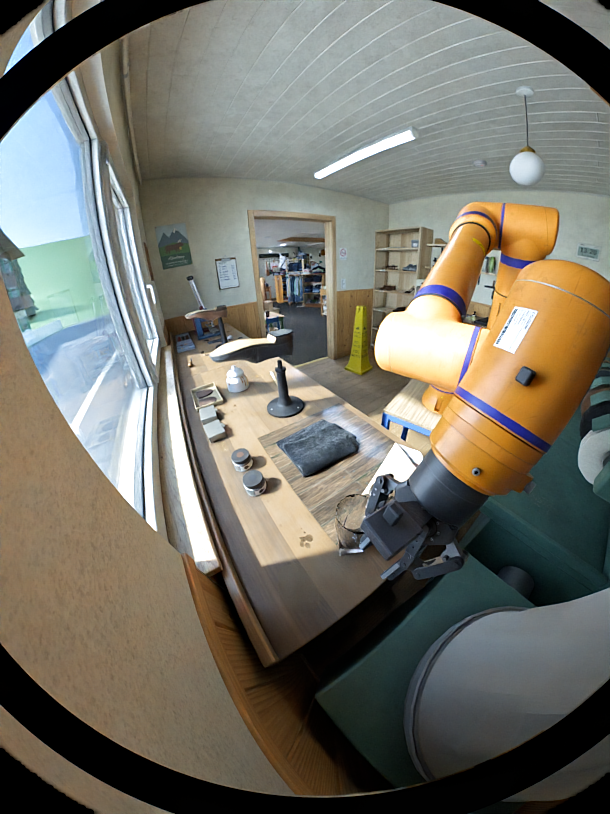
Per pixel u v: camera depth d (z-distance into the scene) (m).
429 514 0.194
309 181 2.075
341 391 2.745
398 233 2.993
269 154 1.397
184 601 0.193
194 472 0.565
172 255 1.799
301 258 7.416
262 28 0.290
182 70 0.415
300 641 0.277
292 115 0.912
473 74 0.429
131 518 0.186
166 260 1.789
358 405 2.473
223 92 0.628
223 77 0.525
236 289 2.322
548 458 0.672
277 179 1.955
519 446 0.135
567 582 0.347
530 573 0.447
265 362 1.315
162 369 1.128
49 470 0.098
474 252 0.378
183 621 0.162
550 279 0.118
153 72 0.368
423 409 1.028
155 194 1.457
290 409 0.862
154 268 1.758
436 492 0.180
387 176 1.888
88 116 0.247
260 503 0.532
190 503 0.448
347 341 3.625
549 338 0.119
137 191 1.235
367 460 0.646
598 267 1.269
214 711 0.091
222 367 1.282
